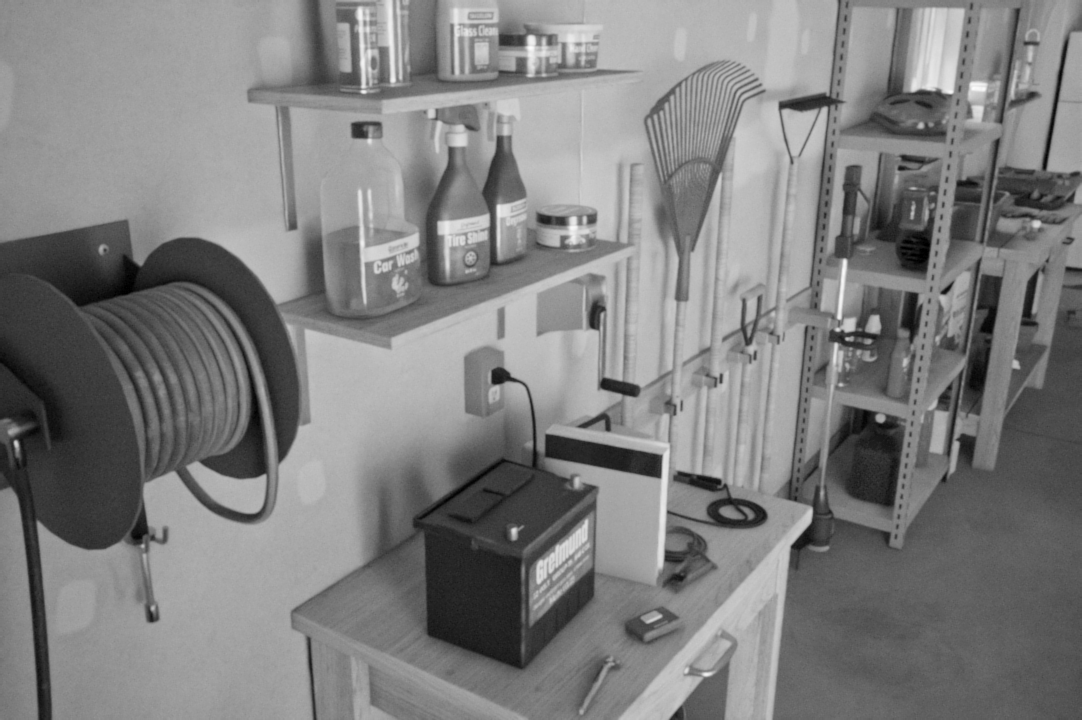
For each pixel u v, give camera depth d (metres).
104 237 1.228
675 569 1.759
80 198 1.196
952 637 3.053
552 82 1.530
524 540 1.446
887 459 3.563
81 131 1.181
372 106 1.247
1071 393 4.955
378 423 1.724
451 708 1.565
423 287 1.569
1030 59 5.520
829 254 3.573
